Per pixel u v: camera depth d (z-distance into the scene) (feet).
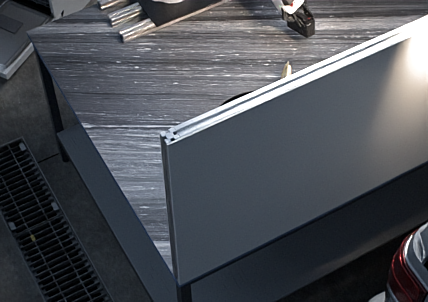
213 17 11.613
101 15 11.655
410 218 12.105
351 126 8.671
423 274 8.059
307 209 9.503
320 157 8.805
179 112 10.658
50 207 13.225
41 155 13.760
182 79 10.972
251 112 7.586
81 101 10.774
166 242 9.579
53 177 13.508
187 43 11.337
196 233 8.634
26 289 12.362
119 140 10.413
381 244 11.867
